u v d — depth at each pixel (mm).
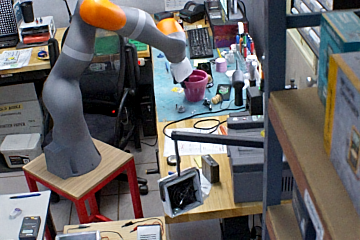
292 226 1244
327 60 1005
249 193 1913
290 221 1259
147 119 3760
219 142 1578
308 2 1873
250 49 2847
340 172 857
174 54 2300
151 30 2214
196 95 2588
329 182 858
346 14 1002
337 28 944
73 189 2267
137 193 2570
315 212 837
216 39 3191
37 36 3562
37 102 3651
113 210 3167
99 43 3102
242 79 2465
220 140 1573
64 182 2314
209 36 3263
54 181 2326
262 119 2085
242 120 2091
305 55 2640
